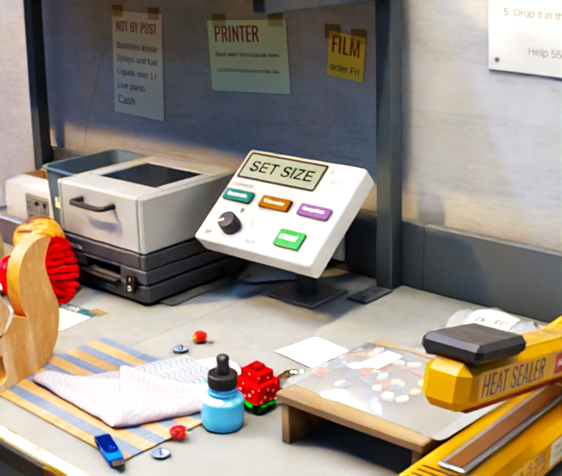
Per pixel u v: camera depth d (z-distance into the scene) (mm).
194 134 1978
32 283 1364
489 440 1052
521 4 1444
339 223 1493
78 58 2161
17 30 2288
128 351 1454
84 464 1158
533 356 1042
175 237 1631
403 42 1606
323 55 1720
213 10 1862
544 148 1486
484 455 1025
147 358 1430
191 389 1325
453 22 1535
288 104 1800
